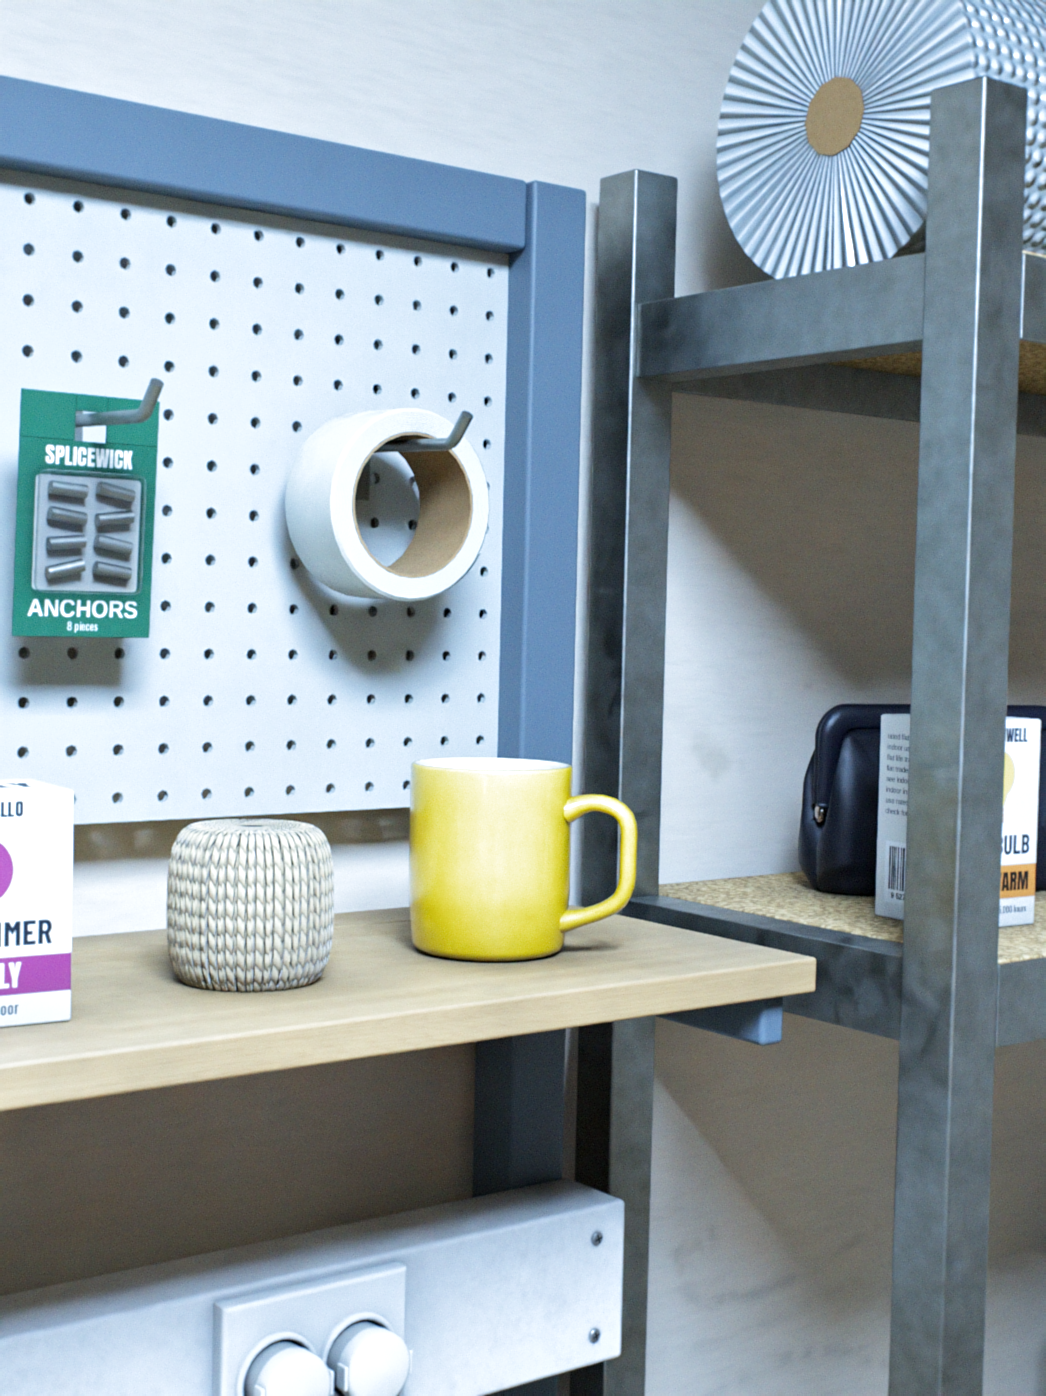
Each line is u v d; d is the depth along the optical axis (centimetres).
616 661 113.8
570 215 108.6
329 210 99.4
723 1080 127.9
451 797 91.0
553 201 107.8
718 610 125.4
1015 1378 149.1
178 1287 92.1
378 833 109.8
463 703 108.5
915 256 95.5
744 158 110.9
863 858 116.0
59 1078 70.5
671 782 123.6
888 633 135.7
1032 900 107.3
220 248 97.6
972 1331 95.6
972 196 92.0
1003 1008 95.8
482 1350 101.8
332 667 103.0
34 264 91.5
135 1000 80.9
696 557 124.0
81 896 98.6
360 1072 109.8
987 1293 146.4
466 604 108.3
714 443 124.5
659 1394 125.7
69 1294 90.8
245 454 99.1
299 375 100.8
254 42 102.3
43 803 75.5
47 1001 76.0
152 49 98.7
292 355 100.5
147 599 91.5
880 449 134.3
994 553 93.6
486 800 90.6
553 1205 106.3
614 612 113.9
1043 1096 149.5
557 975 88.8
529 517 107.9
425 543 102.0
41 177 91.5
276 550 100.5
